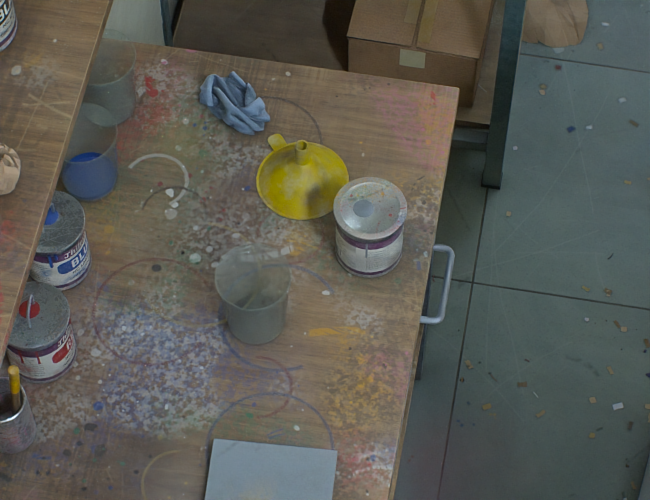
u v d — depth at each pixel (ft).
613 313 11.111
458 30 10.956
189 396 7.696
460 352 10.985
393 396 7.686
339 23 11.654
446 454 10.626
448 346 11.004
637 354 10.959
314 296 7.947
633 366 10.916
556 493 10.486
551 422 10.727
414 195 8.218
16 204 6.309
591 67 12.102
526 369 10.915
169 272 8.019
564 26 12.226
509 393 10.831
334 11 11.706
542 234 11.416
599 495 10.476
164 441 7.587
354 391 7.700
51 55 6.651
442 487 10.516
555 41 12.196
